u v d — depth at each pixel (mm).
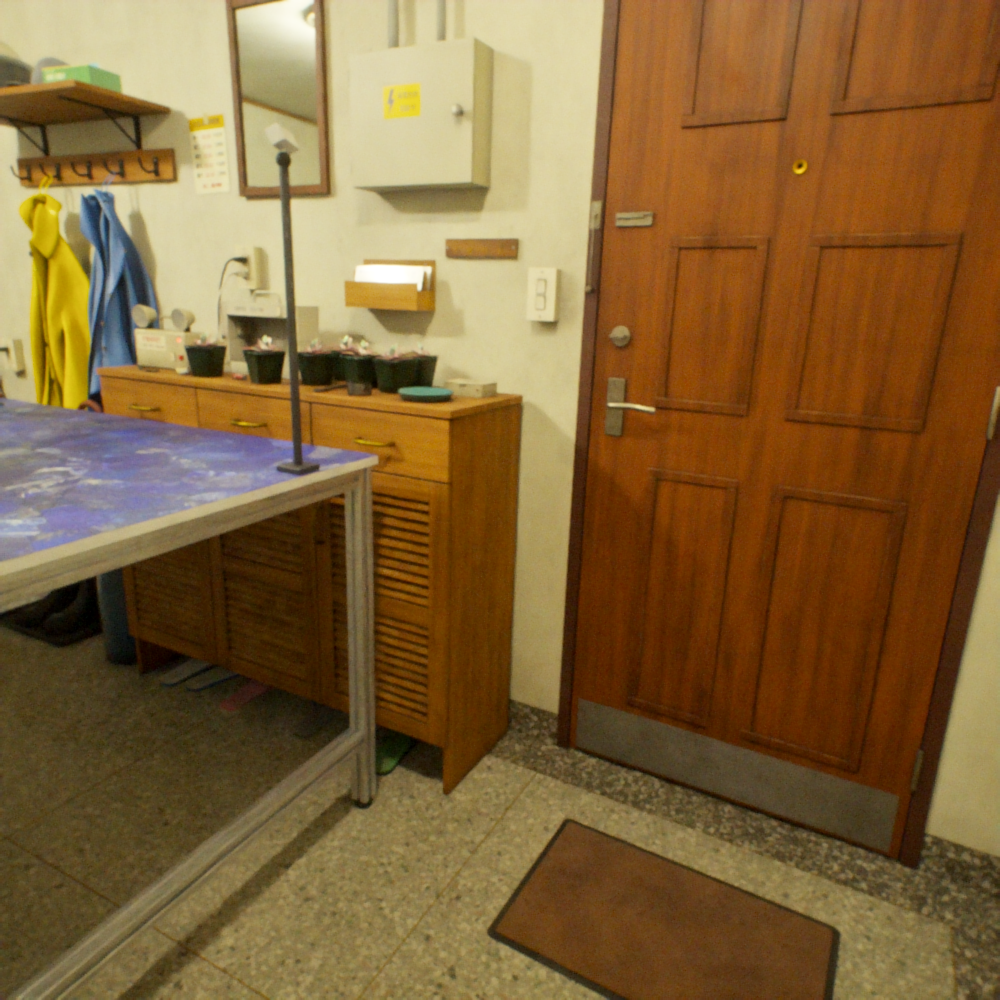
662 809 1862
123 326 2445
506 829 1773
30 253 2487
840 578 1636
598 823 1804
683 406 1711
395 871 1635
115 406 2139
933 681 1594
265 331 2159
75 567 1045
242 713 2219
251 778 1928
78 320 2619
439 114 1746
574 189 1728
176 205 2351
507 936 1475
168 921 1496
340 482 1547
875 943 1504
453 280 1935
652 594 1861
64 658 2516
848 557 1618
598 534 1896
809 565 1662
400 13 1840
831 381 1556
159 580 2233
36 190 2659
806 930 1518
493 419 1778
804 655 1713
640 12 1577
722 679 1823
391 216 1982
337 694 1964
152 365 2188
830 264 1510
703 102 1556
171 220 2377
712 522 1745
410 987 1369
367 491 1623
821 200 1493
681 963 1431
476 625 1872
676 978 1399
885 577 1587
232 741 2082
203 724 2159
